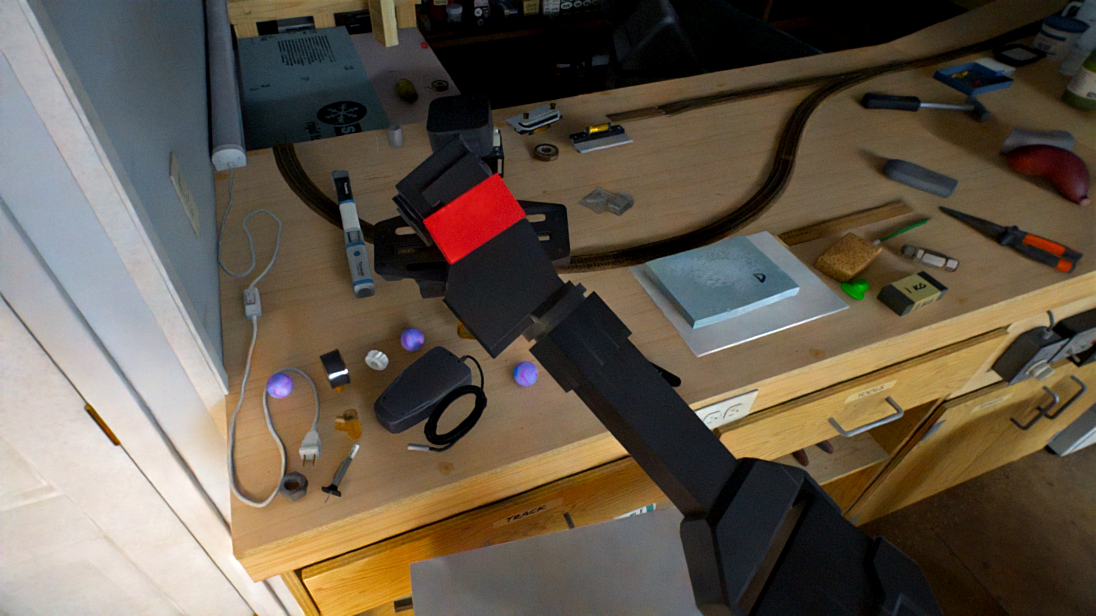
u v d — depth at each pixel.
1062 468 1.986
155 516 1.020
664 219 1.188
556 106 1.511
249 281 1.051
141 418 0.842
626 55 2.603
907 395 1.135
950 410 1.296
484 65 3.798
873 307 1.022
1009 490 1.928
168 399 0.855
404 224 0.471
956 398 1.306
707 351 0.944
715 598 0.315
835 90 1.576
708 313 0.975
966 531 1.831
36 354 0.736
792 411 0.989
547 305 0.337
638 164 1.327
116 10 0.816
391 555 0.826
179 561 1.132
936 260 1.079
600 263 1.087
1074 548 1.798
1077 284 1.108
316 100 1.802
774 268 1.054
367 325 0.980
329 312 1.000
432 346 0.950
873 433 1.477
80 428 0.836
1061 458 2.012
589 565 0.773
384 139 1.390
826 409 1.037
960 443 1.513
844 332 0.981
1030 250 1.105
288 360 0.927
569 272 1.073
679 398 0.353
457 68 3.748
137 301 0.734
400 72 2.009
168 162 0.897
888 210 1.213
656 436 0.336
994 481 1.950
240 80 1.955
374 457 0.811
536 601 0.742
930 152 1.376
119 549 1.048
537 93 3.818
